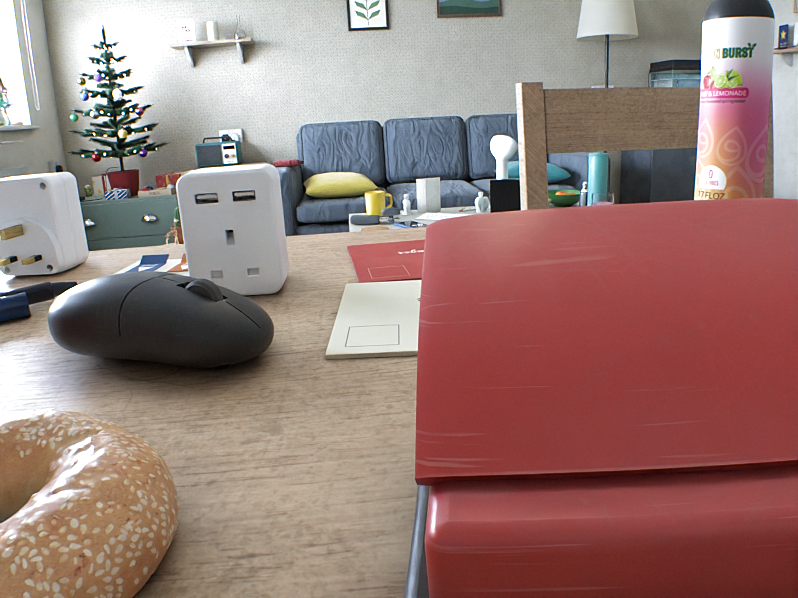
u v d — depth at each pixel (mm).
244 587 132
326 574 135
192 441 197
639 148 850
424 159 3625
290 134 3810
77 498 124
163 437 200
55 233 438
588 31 3464
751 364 107
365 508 159
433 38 3715
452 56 3756
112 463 138
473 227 156
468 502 99
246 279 356
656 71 3735
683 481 98
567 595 92
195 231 345
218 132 3767
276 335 293
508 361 115
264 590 131
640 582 90
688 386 106
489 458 104
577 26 3763
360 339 275
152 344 238
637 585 90
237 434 200
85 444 147
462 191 3168
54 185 433
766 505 89
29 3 3282
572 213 157
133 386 241
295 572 136
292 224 3105
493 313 124
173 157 3785
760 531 86
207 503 163
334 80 3738
